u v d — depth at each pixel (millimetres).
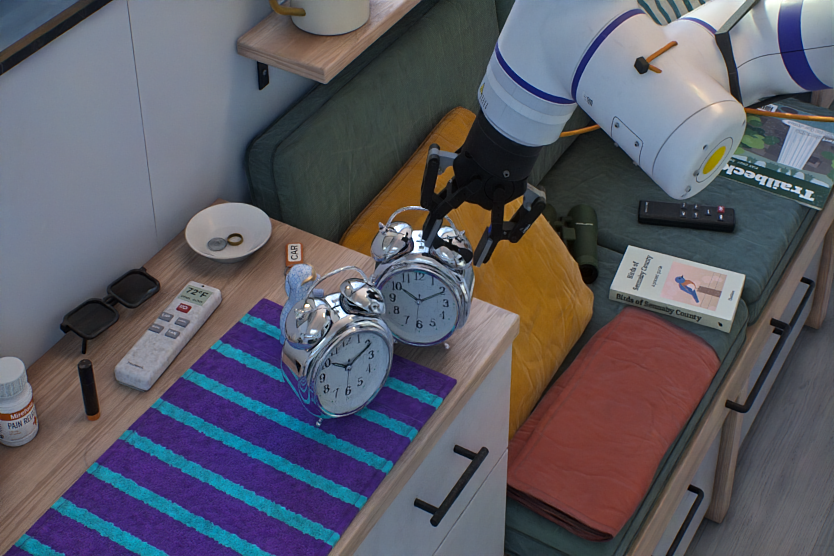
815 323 2910
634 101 1281
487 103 1402
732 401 2256
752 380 2524
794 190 2478
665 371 2088
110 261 1679
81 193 1597
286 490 1446
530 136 1396
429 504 1543
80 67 1538
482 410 1660
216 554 1382
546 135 1402
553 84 1356
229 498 1438
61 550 1387
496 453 1745
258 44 1771
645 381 2068
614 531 1866
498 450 1749
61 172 1557
